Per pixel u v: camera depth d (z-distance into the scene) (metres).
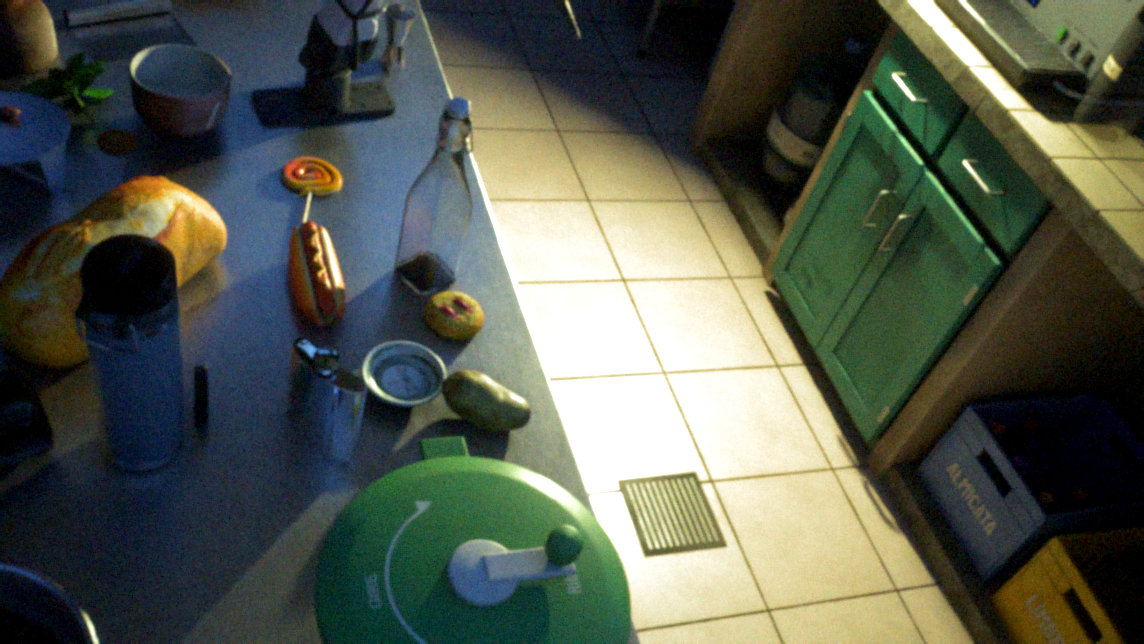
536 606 0.855
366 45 1.425
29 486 0.999
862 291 2.497
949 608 2.304
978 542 2.302
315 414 1.067
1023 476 2.427
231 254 1.274
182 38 1.554
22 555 0.951
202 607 0.958
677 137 3.353
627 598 0.898
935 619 2.274
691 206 3.112
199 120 1.352
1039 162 1.974
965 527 2.337
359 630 0.811
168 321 0.911
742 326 2.792
